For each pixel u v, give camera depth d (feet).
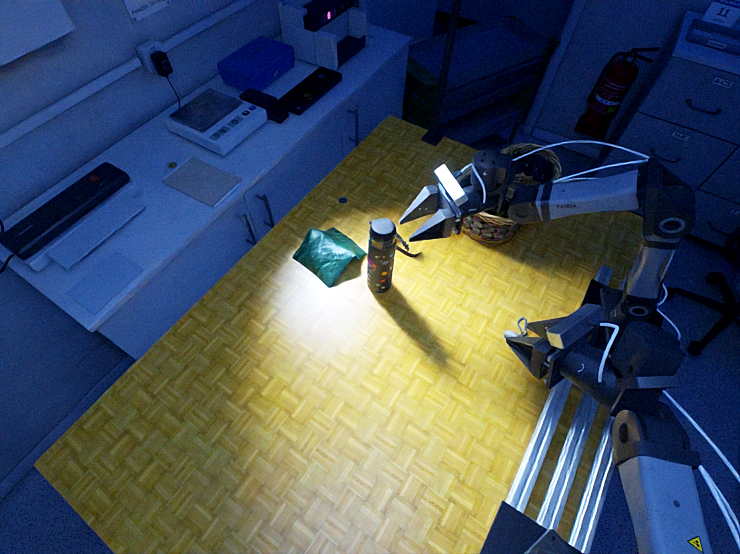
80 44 3.459
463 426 2.843
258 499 2.582
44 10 2.747
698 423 5.442
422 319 3.322
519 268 3.614
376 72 4.963
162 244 3.385
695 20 5.600
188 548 2.427
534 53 6.285
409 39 5.367
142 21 3.828
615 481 5.045
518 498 2.515
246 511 2.543
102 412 2.886
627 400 1.648
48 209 3.269
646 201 2.124
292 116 4.390
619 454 1.524
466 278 3.552
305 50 4.866
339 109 4.684
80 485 2.616
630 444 1.468
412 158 4.446
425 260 3.661
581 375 1.842
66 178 3.843
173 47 4.233
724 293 6.280
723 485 5.004
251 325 3.288
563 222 3.925
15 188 3.535
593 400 2.851
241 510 2.546
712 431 5.381
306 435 2.807
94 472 2.662
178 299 3.742
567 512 2.539
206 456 2.726
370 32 5.474
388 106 5.826
